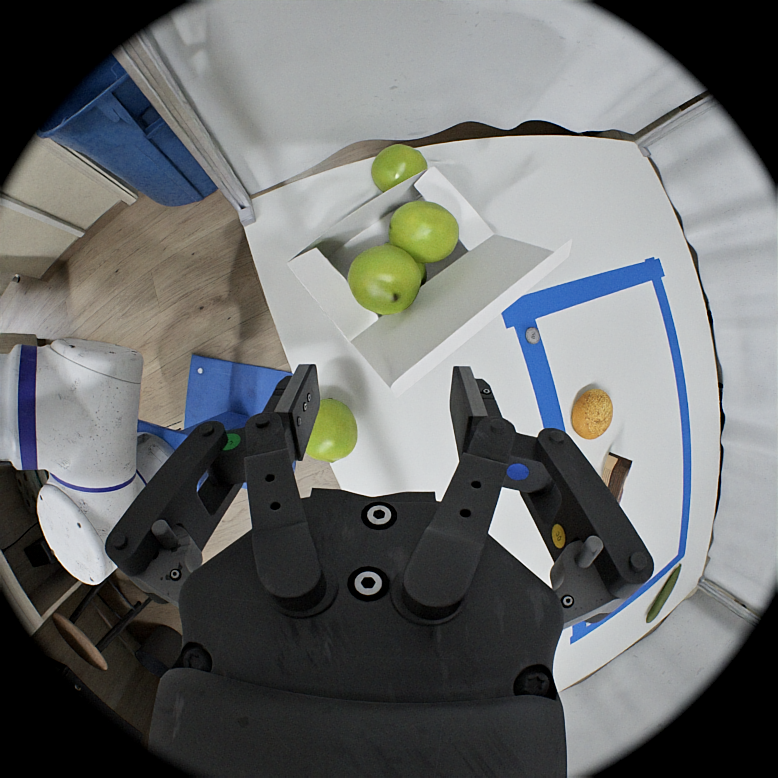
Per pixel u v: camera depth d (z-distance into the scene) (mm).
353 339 335
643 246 442
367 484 429
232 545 66
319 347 410
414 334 293
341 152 1055
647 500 485
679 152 347
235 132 243
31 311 938
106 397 298
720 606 427
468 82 285
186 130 184
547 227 423
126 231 989
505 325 428
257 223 387
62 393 245
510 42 201
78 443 267
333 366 413
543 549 466
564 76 266
